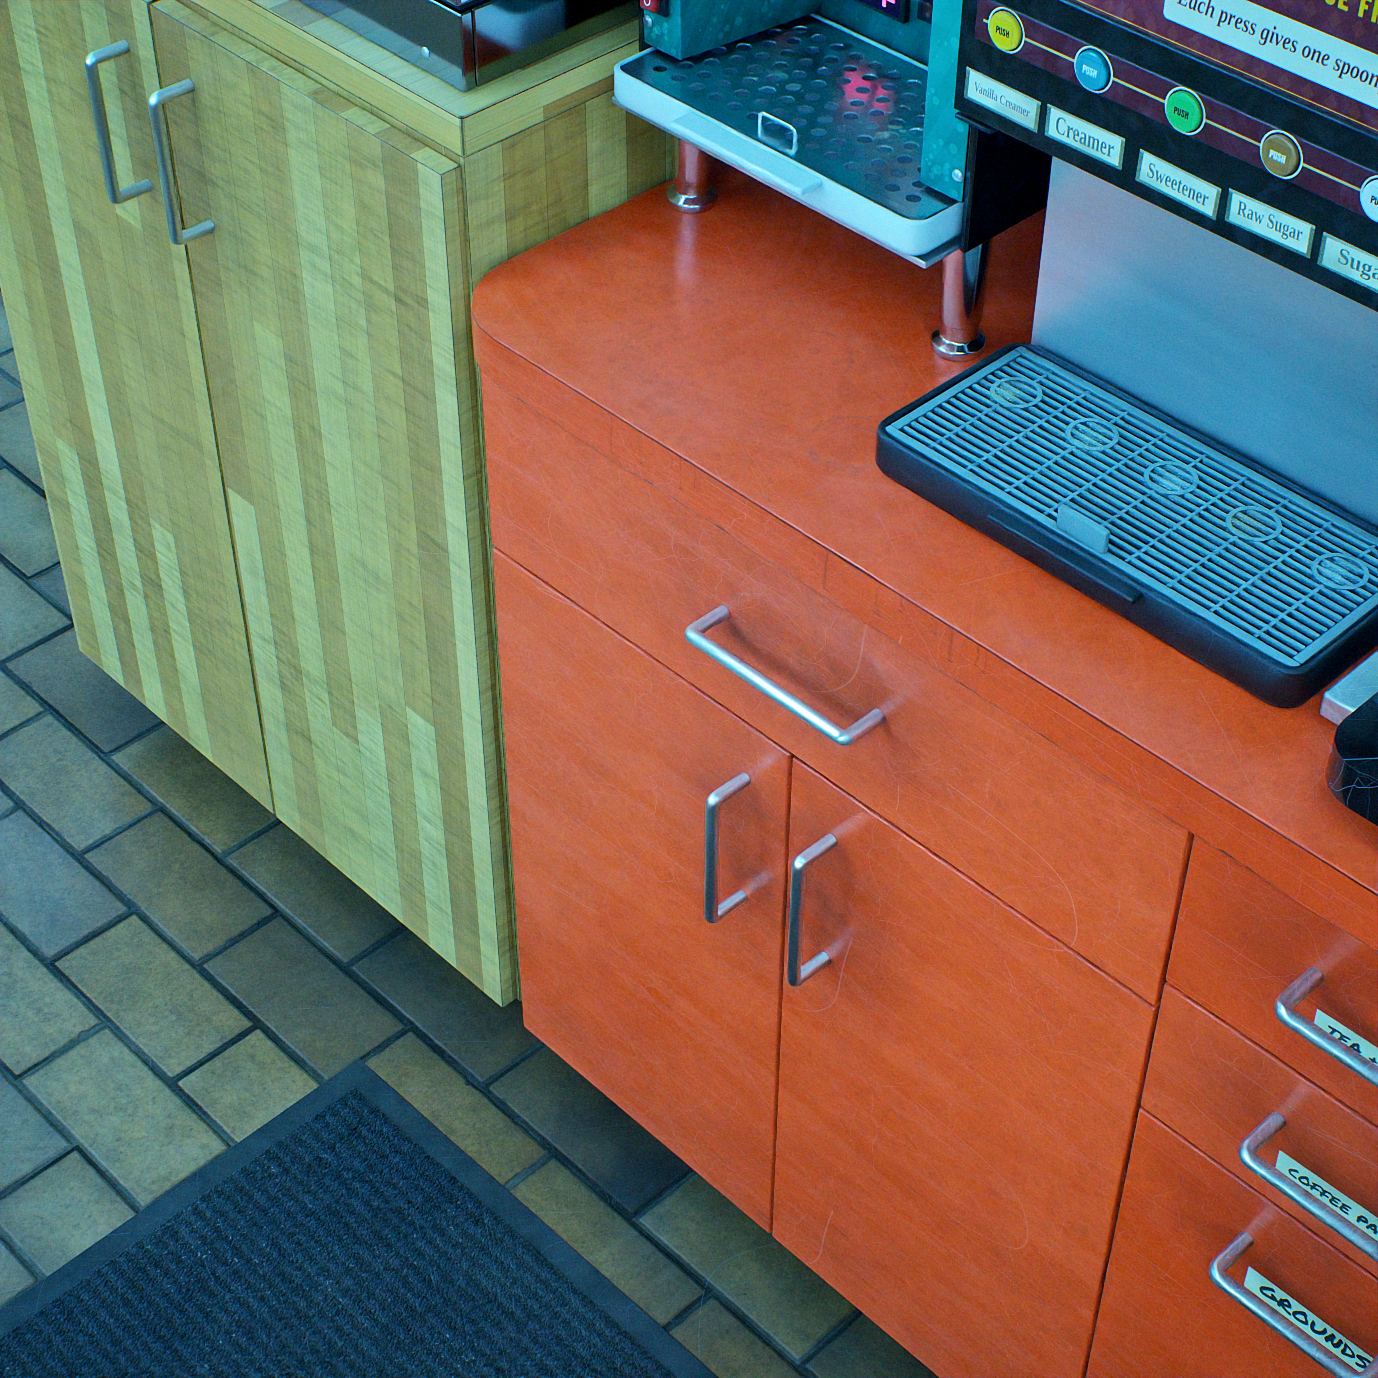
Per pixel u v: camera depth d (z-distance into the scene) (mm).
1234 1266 1567
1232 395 1490
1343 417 1435
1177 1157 1556
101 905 2442
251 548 2136
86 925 2422
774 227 1749
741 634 1637
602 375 1614
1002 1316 1815
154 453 2190
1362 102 1206
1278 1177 1426
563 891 2010
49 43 1962
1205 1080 1496
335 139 1714
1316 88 1222
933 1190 1801
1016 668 1406
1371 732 1294
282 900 2448
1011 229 1748
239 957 2392
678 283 1695
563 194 1731
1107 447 1508
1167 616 1403
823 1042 1816
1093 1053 1569
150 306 2054
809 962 1747
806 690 1612
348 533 1987
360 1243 2144
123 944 2404
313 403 1924
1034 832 1504
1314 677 1367
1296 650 1410
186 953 2396
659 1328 2085
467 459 1801
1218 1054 1475
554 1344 2070
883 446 1518
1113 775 1388
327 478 1968
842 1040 1794
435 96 1643
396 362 1799
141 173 1952
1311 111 1228
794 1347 2074
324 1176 2196
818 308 1673
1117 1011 1529
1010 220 1566
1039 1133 1660
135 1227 2158
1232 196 1290
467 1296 2105
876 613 1479
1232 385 1486
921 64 1666
